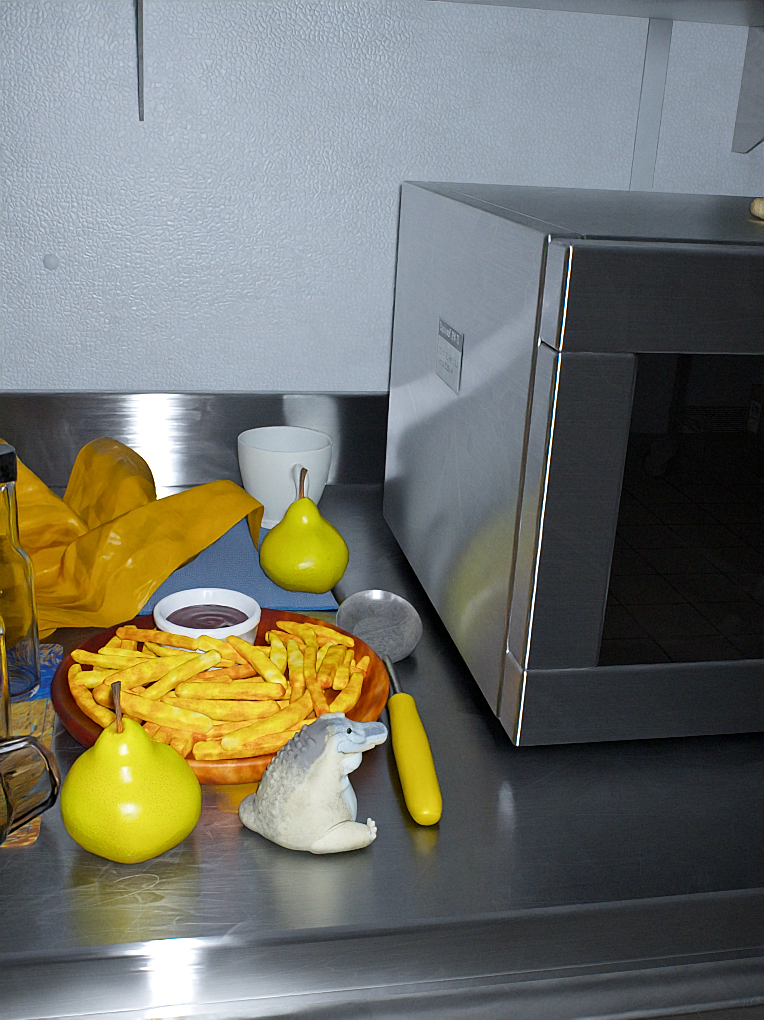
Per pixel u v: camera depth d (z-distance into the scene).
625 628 0.796
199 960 0.560
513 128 1.174
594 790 0.703
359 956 0.578
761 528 1.007
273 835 0.625
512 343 0.699
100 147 1.104
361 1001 0.597
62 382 1.174
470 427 0.792
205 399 1.166
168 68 1.091
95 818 0.589
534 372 0.666
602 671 0.702
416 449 0.951
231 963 0.564
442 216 0.858
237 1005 0.585
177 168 1.124
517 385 0.691
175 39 1.084
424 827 0.657
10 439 1.142
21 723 0.736
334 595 0.956
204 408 1.169
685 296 0.628
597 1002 0.605
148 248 1.145
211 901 0.587
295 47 1.107
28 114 1.082
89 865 0.608
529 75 1.158
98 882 0.596
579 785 0.707
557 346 0.626
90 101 1.088
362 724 0.641
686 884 0.621
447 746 0.742
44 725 0.735
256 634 0.815
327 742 0.623
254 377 1.211
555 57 1.157
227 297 1.177
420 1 1.114
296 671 0.763
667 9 1.049
